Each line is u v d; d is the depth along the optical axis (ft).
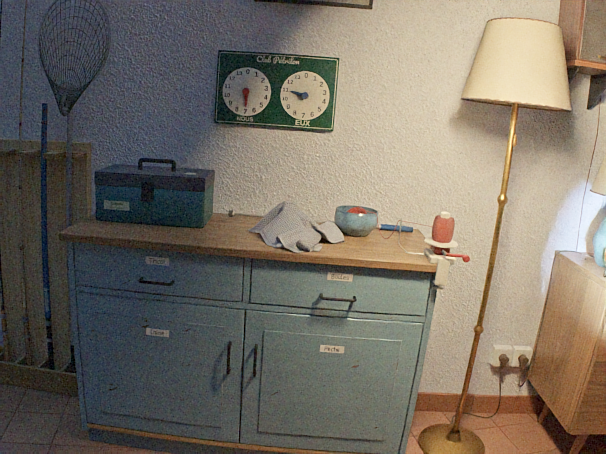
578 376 5.339
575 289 5.661
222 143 6.222
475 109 5.970
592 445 6.103
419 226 6.351
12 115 6.251
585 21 5.027
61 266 6.572
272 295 5.077
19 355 6.954
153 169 5.785
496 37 4.783
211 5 5.829
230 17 5.855
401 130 6.080
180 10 5.857
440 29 5.766
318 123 6.027
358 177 6.242
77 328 5.289
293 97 5.968
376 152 6.159
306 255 4.897
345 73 5.953
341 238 5.393
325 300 5.063
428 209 6.294
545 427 6.550
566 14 5.376
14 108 6.227
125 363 5.340
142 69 6.047
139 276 5.100
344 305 5.067
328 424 5.398
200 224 5.525
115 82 6.098
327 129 6.039
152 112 6.169
